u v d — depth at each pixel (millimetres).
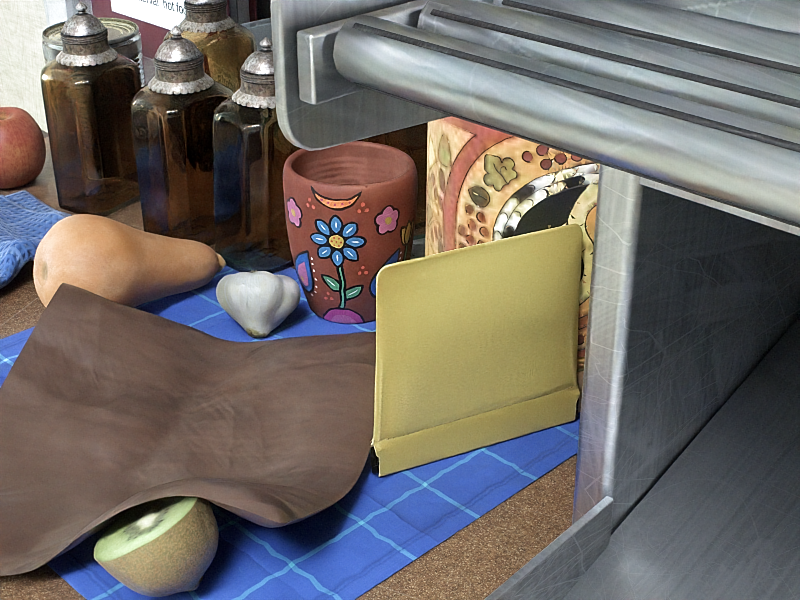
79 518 576
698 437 508
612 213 423
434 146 637
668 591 459
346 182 767
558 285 601
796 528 465
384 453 599
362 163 762
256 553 557
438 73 259
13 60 1674
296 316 755
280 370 671
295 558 553
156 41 1295
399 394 586
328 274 720
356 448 607
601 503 469
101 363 660
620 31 288
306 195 698
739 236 477
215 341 717
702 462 498
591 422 465
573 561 463
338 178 765
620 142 230
